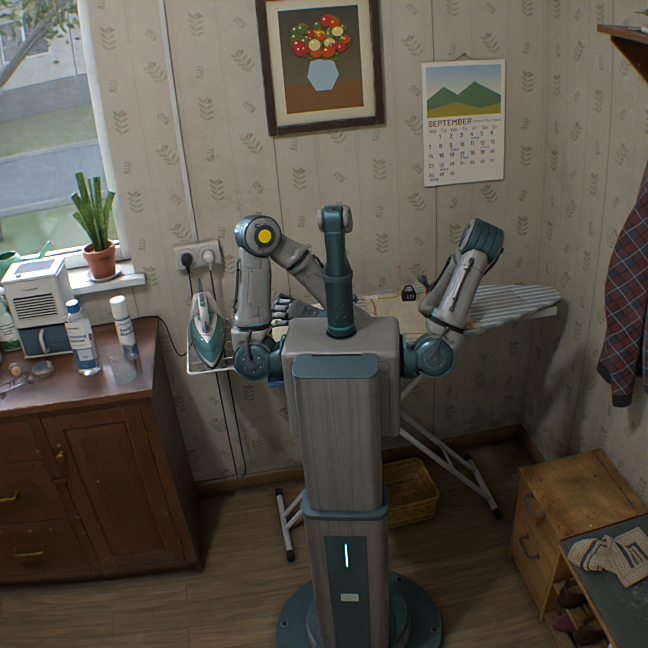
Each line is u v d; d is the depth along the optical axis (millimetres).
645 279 1561
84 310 2197
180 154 1990
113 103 1882
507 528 2385
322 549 1570
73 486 2003
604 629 1508
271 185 2104
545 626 1976
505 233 2337
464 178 2195
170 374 2381
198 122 1962
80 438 1919
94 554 2166
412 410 2661
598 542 1691
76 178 1990
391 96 2024
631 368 1681
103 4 1727
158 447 1981
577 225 2070
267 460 2657
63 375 1946
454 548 2330
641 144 1621
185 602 2193
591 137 1874
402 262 2323
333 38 1894
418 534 2407
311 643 1937
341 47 1912
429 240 2299
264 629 2080
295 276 1581
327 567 1603
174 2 1766
